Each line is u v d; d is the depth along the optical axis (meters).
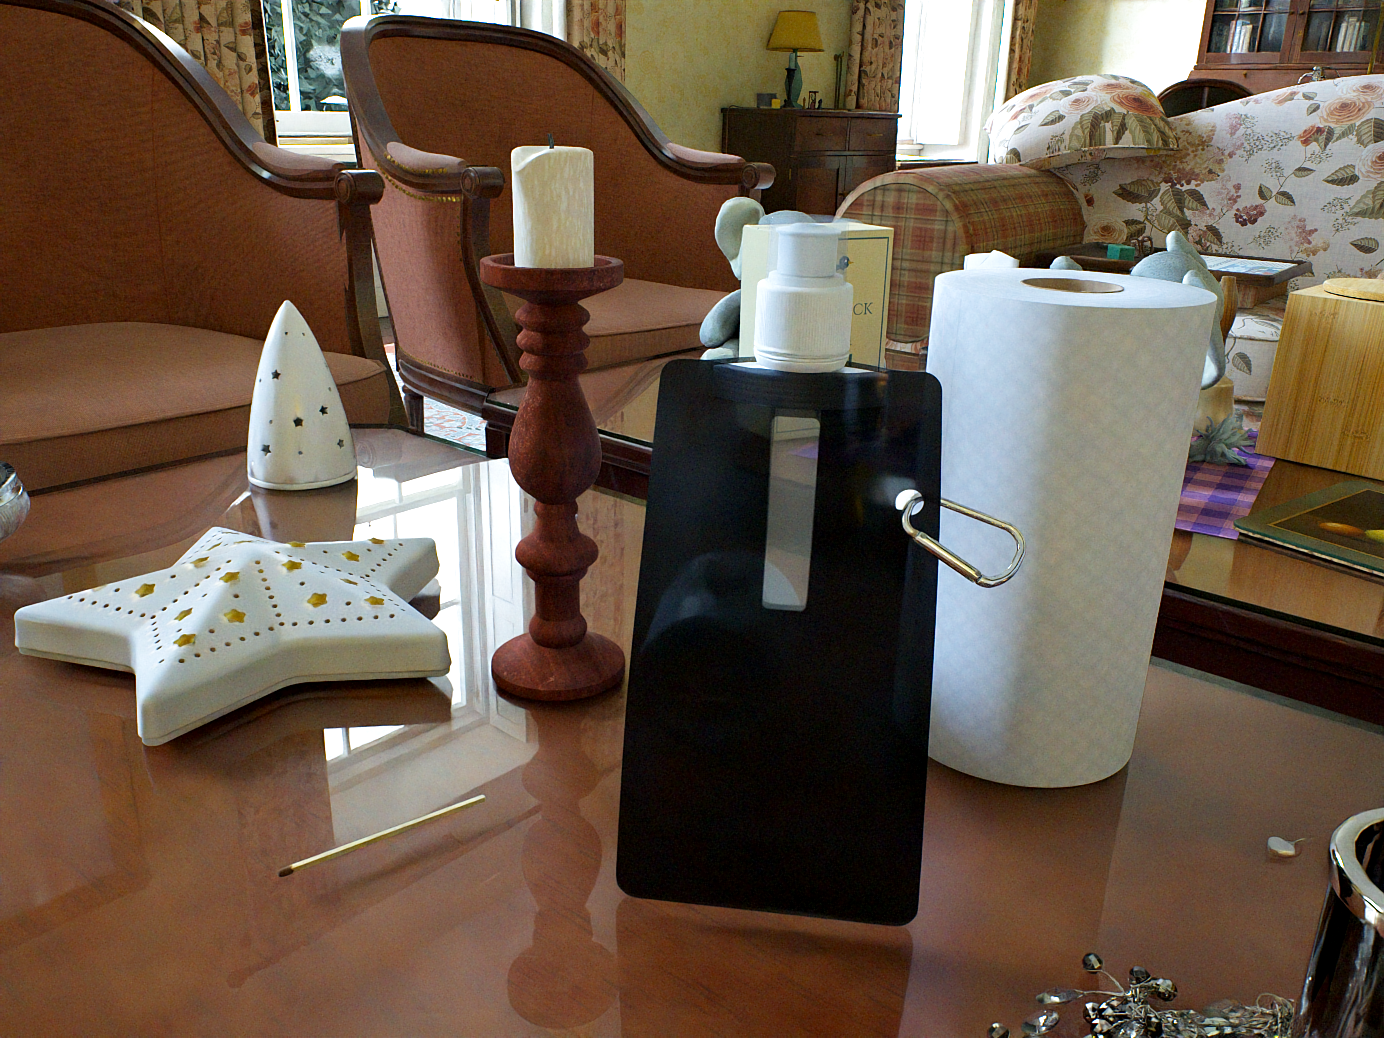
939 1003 0.413
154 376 1.352
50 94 1.681
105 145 1.715
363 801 0.522
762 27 5.414
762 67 5.486
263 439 0.914
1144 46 6.946
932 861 0.492
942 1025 0.403
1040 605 0.506
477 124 2.293
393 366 3.382
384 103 2.072
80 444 1.213
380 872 0.474
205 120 1.708
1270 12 6.218
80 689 0.614
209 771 0.542
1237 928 0.456
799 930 0.448
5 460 1.171
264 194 1.683
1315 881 0.486
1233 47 6.435
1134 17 6.943
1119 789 0.549
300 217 1.629
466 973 0.420
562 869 0.480
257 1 3.436
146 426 1.259
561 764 0.557
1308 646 0.734
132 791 0.525
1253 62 6.328
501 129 2.326
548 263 0.542
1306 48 6.353
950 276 0.535
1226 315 1.133
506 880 0.472
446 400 1.971
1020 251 2.203
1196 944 0.446
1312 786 0.556
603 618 0.718
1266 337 1.843
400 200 1.889
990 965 0.432
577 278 0.532
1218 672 0.790
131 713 0.591
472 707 0.607
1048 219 2.314
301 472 0.917
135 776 0.537
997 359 0.483
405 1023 0.397
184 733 0.557
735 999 0.412
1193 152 2.432
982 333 0.486
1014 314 0.473
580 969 0.424
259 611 0.610
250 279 1.701
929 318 2.085
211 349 1.483
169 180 1.727
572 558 0.596
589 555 0.603
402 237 1.917
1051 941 0.446
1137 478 0.487
